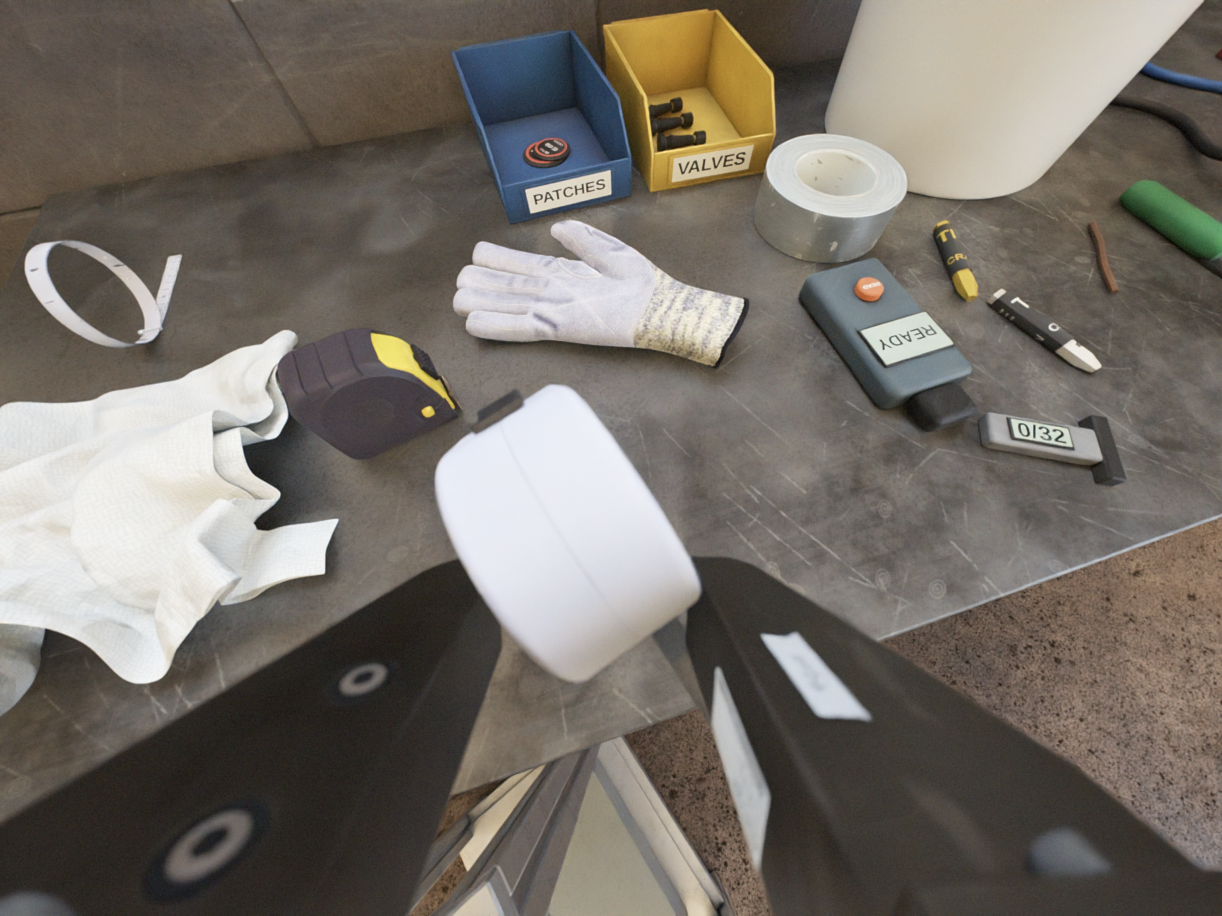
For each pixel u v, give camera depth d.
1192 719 0.955
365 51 0.478
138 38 0.422
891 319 0.335
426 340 0.367
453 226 0.434
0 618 0.198
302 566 0.266
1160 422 0.322
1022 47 0.331
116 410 0.306
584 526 0.067
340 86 0.497
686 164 0.436
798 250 0.399
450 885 0.846
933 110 0.387
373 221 0.439
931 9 0.346
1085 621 1.050
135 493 0.247
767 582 0.090
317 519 0.296
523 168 0.472
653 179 0.443
